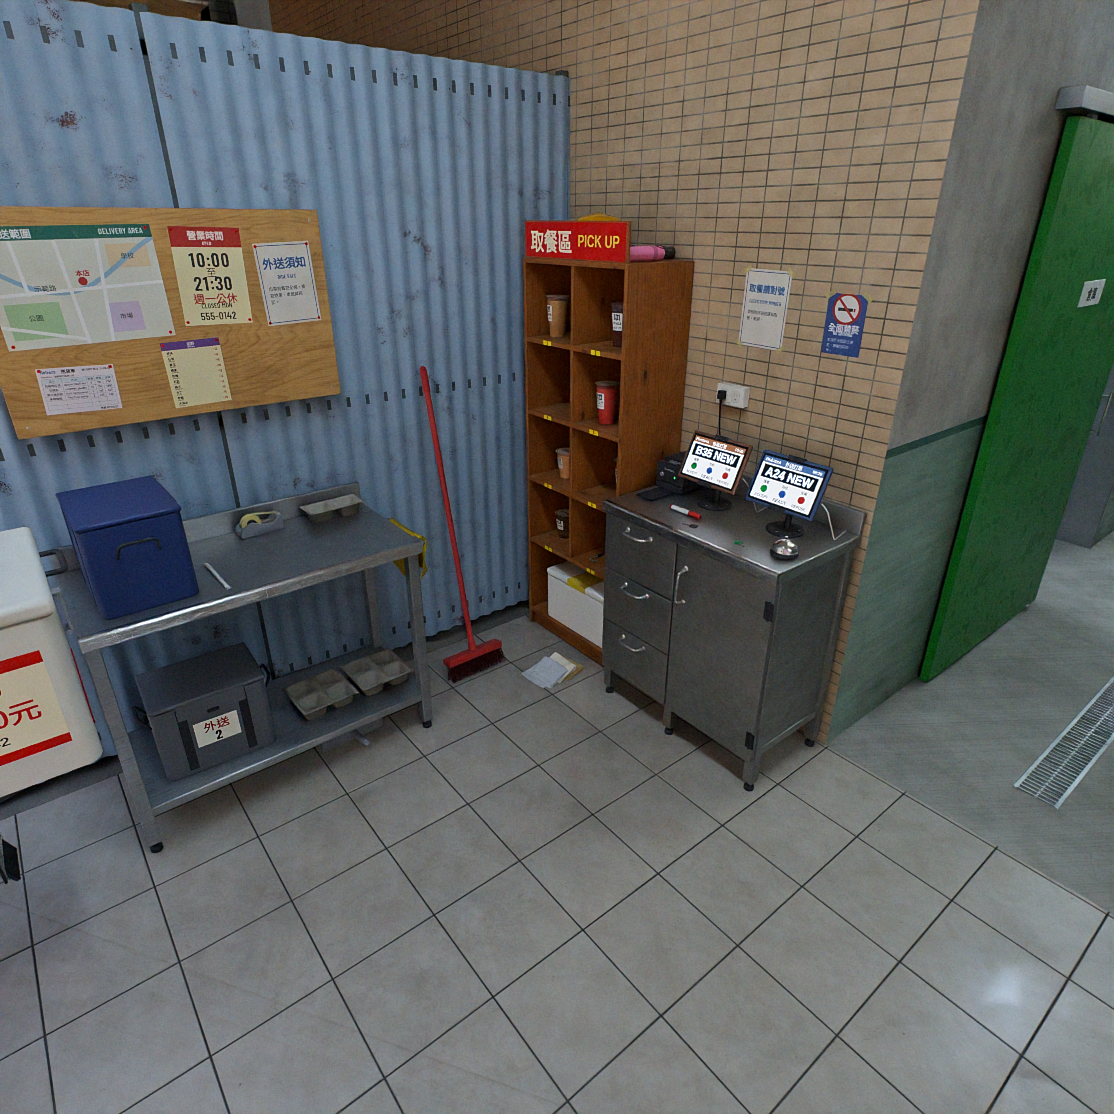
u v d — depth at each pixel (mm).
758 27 2135
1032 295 2338
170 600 2002
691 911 2016
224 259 2178
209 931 1956
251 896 2057
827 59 2003
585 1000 1785
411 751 2620
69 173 1926
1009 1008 1770
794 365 2342
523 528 3391
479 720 2784
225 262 2182
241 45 2068
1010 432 2631
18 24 1769
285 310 2338
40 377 1990
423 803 2387
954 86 1782
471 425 3024
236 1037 1703
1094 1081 1620
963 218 1994
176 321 2153
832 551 2215
